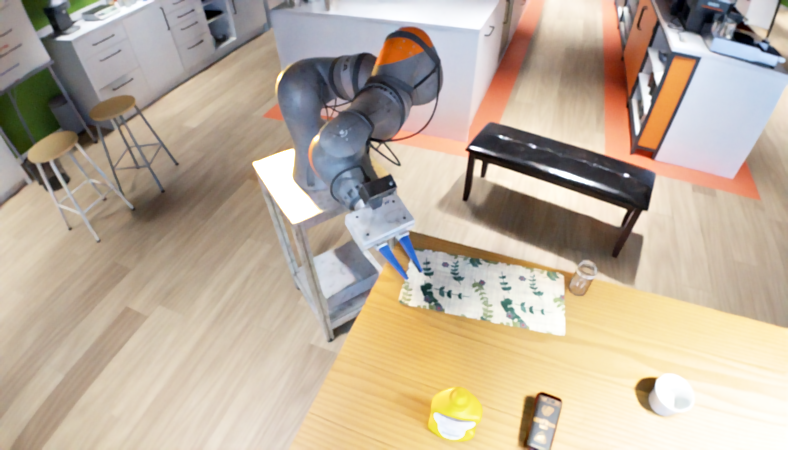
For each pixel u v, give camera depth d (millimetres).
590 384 881
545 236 2488
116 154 3262
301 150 1424
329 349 1985
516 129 2515
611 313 1010
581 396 863
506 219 2601
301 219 1397
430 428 813
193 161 3140
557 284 1077
